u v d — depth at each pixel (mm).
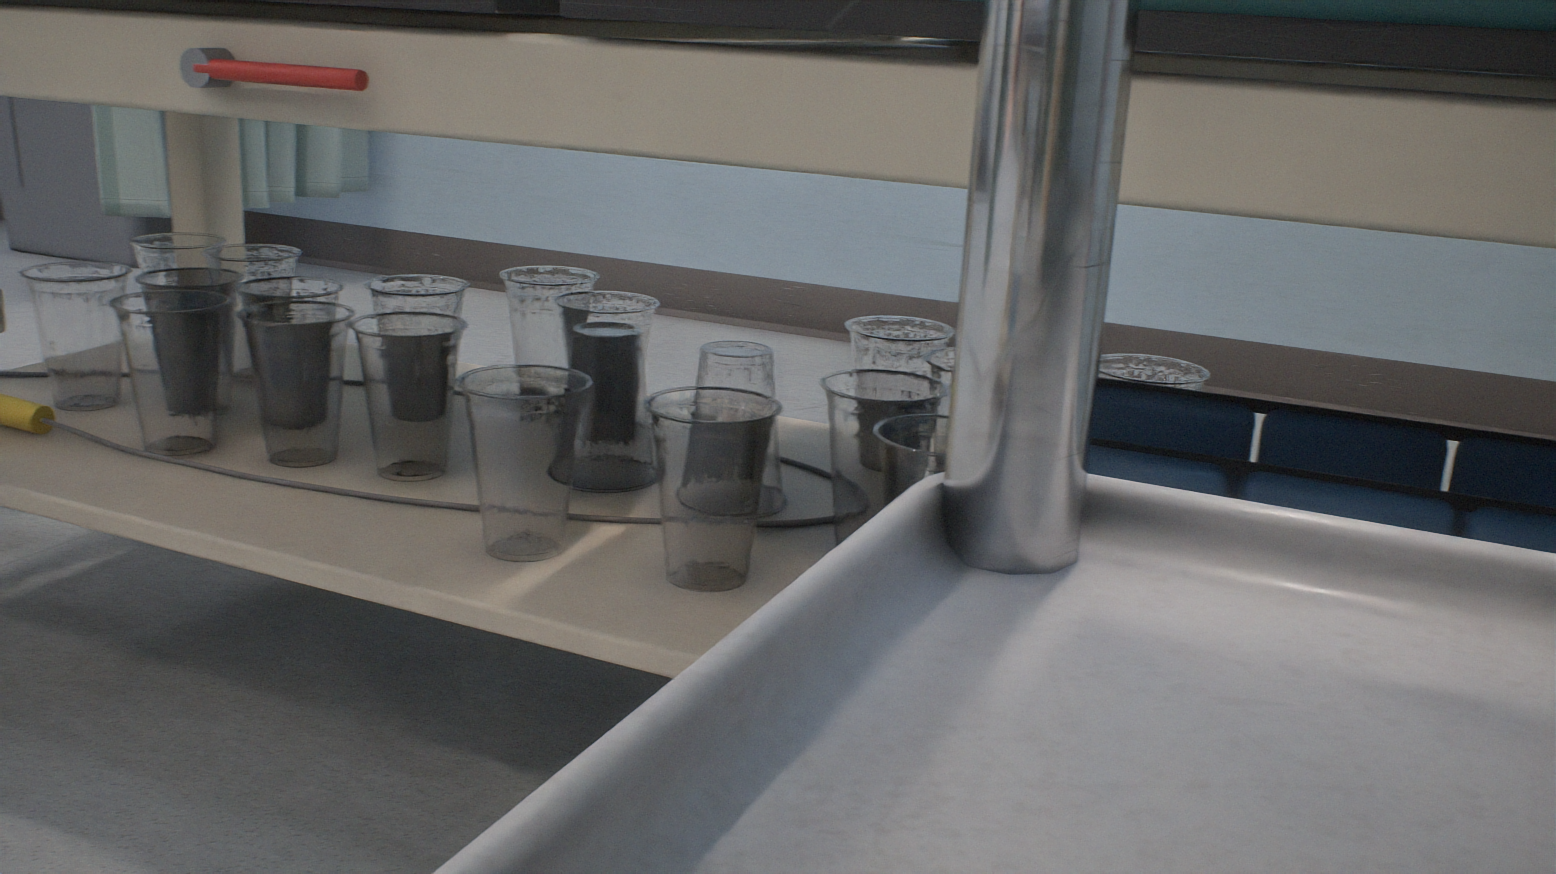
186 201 1699
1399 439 1006
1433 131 611
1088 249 201
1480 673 187
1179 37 632
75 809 1100
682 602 986
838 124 721
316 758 1192
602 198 2953
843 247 2761
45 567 1545
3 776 1139
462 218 3107
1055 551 213
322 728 1241
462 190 3090
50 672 1314
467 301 2985
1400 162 620
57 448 1237
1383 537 209
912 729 165
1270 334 2475
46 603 1457
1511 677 187
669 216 2900
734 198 2831
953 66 691
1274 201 645
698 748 149
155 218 3137
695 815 144
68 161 3123
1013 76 196
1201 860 142
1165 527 221
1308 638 196
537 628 951
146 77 901
